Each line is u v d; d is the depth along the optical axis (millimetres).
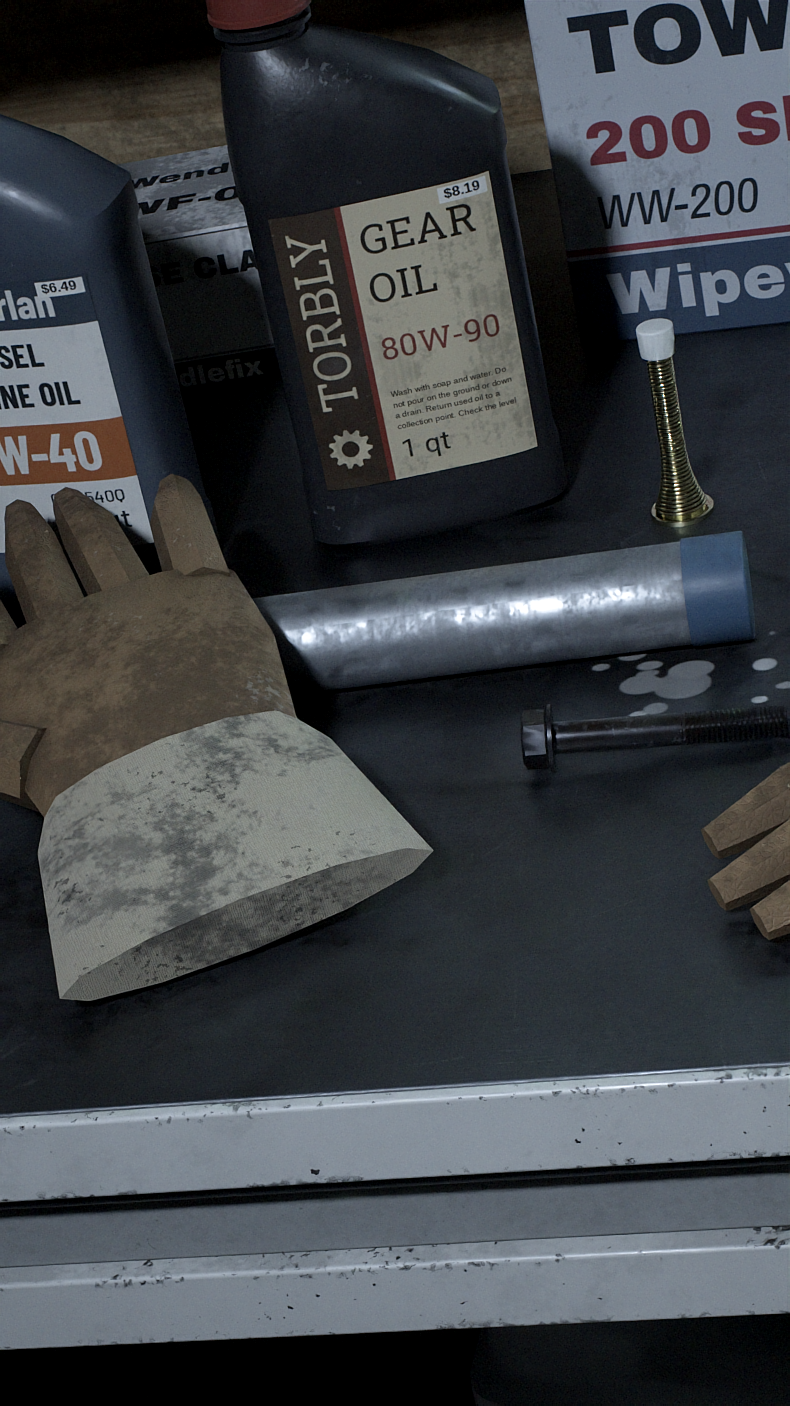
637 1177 1028
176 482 1230
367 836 1076
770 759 1116
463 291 1244
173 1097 1029
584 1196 1036
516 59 1565
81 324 1236
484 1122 1002
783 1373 1530
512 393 1270
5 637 1186
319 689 1209
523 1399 1563
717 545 1167
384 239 1231
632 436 1338
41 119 1624
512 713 1178
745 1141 989
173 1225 1073
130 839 1096
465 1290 1057
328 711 1207
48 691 1151
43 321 1239
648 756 1134
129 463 1269
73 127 1624
